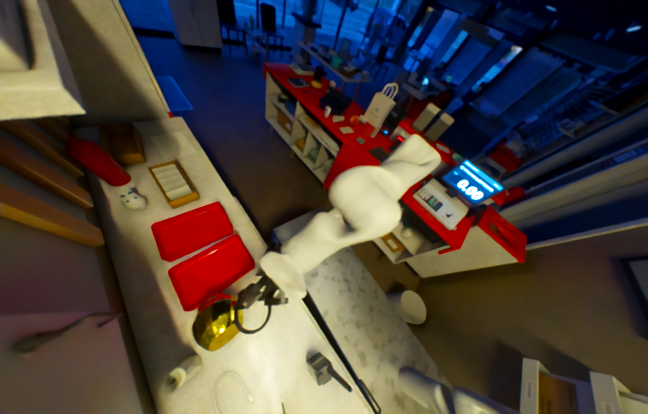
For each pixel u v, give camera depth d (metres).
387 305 0.890
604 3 2.342
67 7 0.591
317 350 0.583
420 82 4.110
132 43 0.734
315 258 0.260
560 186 1.609
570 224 1.596
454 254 1.427
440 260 1.548
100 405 0.230
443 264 1.543
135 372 0.434
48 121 0.556
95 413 0.221
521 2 3.817
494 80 5.316
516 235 1.243
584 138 2.118
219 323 0.448
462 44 5.878
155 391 0.442
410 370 0.719
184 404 0.443
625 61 3.566
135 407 0.273
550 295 0.902
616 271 0.797
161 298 0.544
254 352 0.536
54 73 0.220
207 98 2.586
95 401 0.227
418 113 4.502
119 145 0.793
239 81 3.134
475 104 5.805
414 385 0.652
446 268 1.537
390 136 1.611
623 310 0.678
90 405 0.220
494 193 1.042
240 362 0.515
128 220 0.638
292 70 1.887
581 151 2.080
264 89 3.233
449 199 1.212
